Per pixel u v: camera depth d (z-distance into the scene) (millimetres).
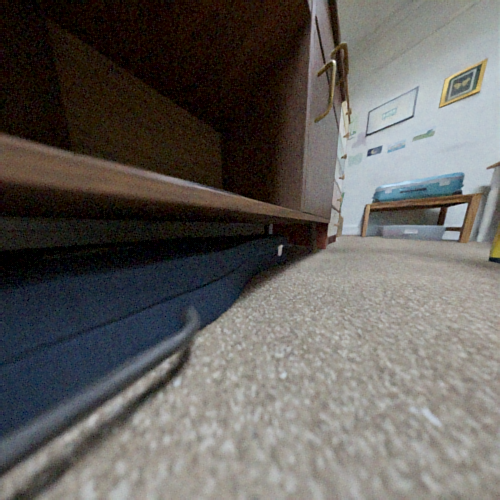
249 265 245
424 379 89
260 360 102
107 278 75
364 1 1185
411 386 85
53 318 62
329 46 284
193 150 408
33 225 227
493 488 51
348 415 72
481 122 1015
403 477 54
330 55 296
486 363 100
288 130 256
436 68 1141
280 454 60
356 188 1685
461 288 224
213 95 334
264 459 58
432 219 1249
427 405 76
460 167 1106
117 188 61
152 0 191
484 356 105
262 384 86
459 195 885
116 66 268
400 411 74
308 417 71
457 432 66
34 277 67
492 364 99
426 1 1140
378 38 1384
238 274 186
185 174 398
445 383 87
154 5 195
